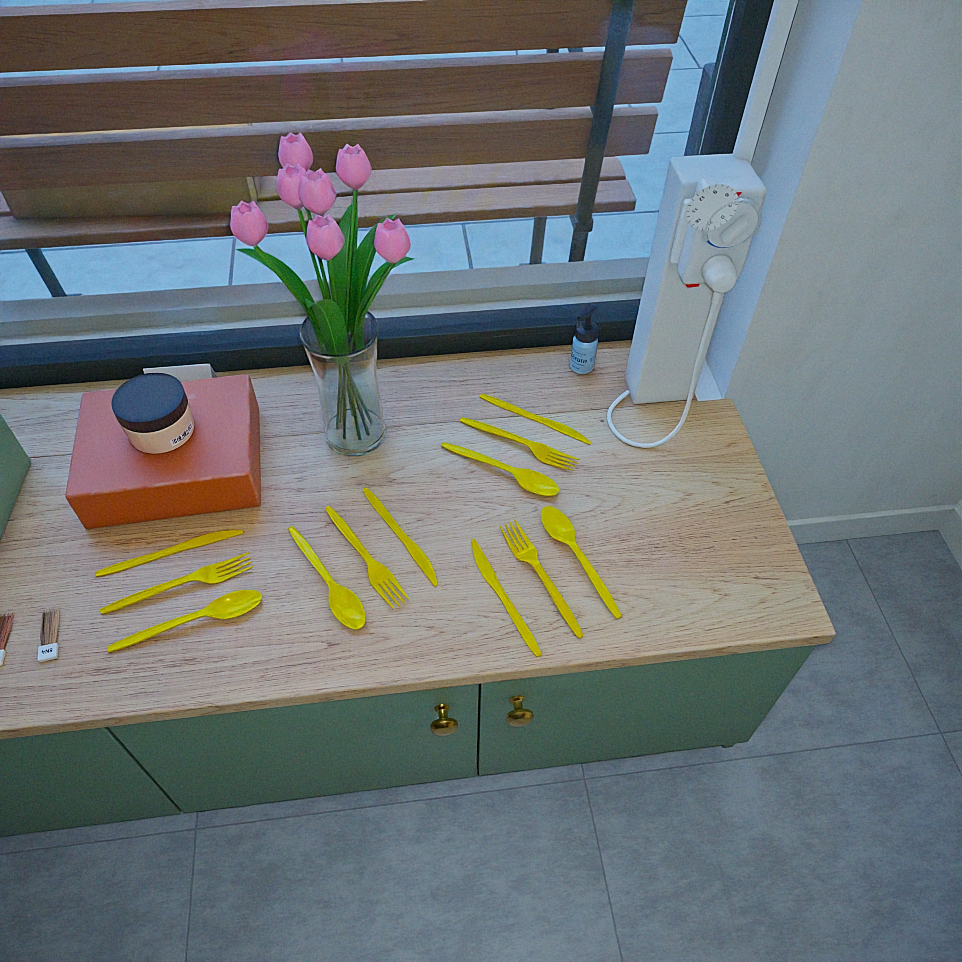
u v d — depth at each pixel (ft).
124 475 3.293
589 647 3.106
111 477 3.286
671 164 3.090
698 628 3.163
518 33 3.939
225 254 6.946
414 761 3.737
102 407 3.523
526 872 3.965
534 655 3.081
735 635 3.147
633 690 3.427
